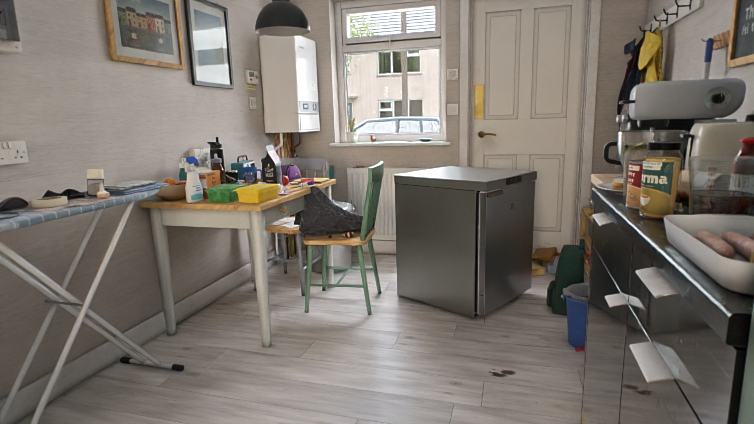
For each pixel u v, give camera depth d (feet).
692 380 2.147
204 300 9.719
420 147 12.416
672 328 2.430
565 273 8.713
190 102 9.206
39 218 4.972
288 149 12.567
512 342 7.846
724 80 4.673
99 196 5.946
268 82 11.662
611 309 3.904
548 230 12.181
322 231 9.458
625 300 3.421
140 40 7.906
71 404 6.438
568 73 11.352
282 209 8.135
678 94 4.783
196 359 7.578
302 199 9.093
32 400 6.258
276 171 8.908
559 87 11.445
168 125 8.640
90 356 7.107
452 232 8.767
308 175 13.486
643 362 2.597
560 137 11.636
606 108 11.000
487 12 11.576
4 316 5.929
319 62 12.754
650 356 2.632
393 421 5.879
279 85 11.595
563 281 8.729
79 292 6.951
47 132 6.408
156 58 8.271
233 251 10.770
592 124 11.101
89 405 6.403
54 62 6.477
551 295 9.027
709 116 4.762
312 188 9.079
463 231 8.594
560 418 5.845
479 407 6.113
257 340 8.182
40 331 5.865
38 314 6.356
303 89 11.819
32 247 6.251
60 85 6.572
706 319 1.916
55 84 6.500
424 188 9.059
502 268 8.918
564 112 11.541
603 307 4.241
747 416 1.687
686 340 2.234
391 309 9.355
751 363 1.670
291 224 10.450
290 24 7.930
